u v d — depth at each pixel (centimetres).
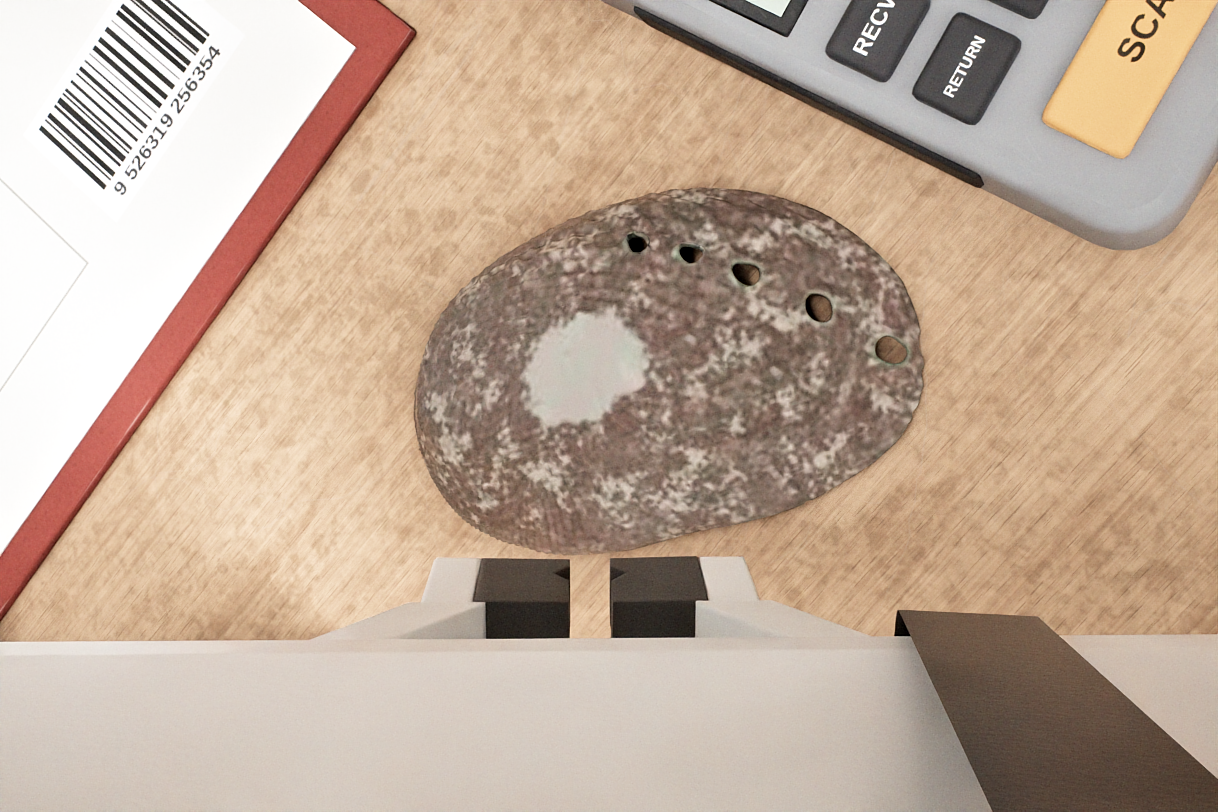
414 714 9.4
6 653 10.4
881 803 8.3
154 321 34.8
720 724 9.3
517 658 10.3
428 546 32.4
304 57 34.0
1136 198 26.0
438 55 33.3
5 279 36.4
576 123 32.0
